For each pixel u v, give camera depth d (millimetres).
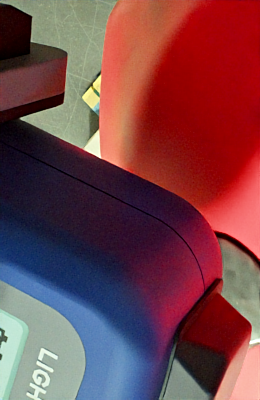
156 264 125
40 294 122
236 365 133
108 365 122
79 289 120
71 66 392
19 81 132
